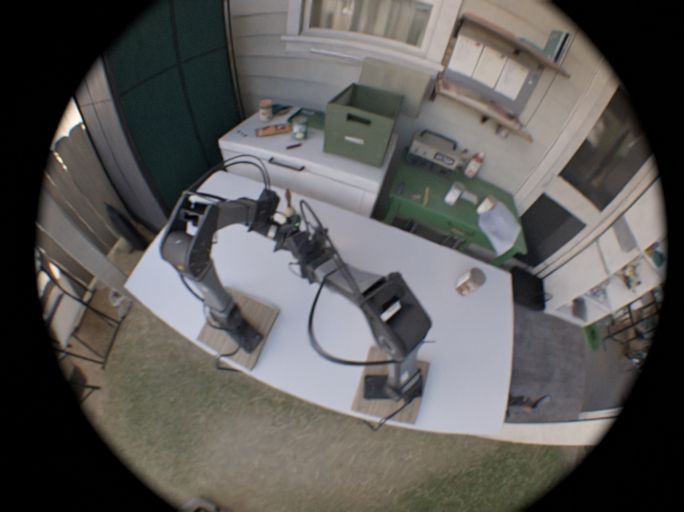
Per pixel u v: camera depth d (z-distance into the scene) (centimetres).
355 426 109.1
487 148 122.8
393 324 32.7
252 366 55.7
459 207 115.0
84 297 103.0
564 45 41.6
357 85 104.4
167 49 55.5
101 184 103.5
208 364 113.9
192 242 30.2
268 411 106.2
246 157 108.2
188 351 114.7
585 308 161.5
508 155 119.8
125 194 113.5
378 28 94.7
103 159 86.6
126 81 45.6
